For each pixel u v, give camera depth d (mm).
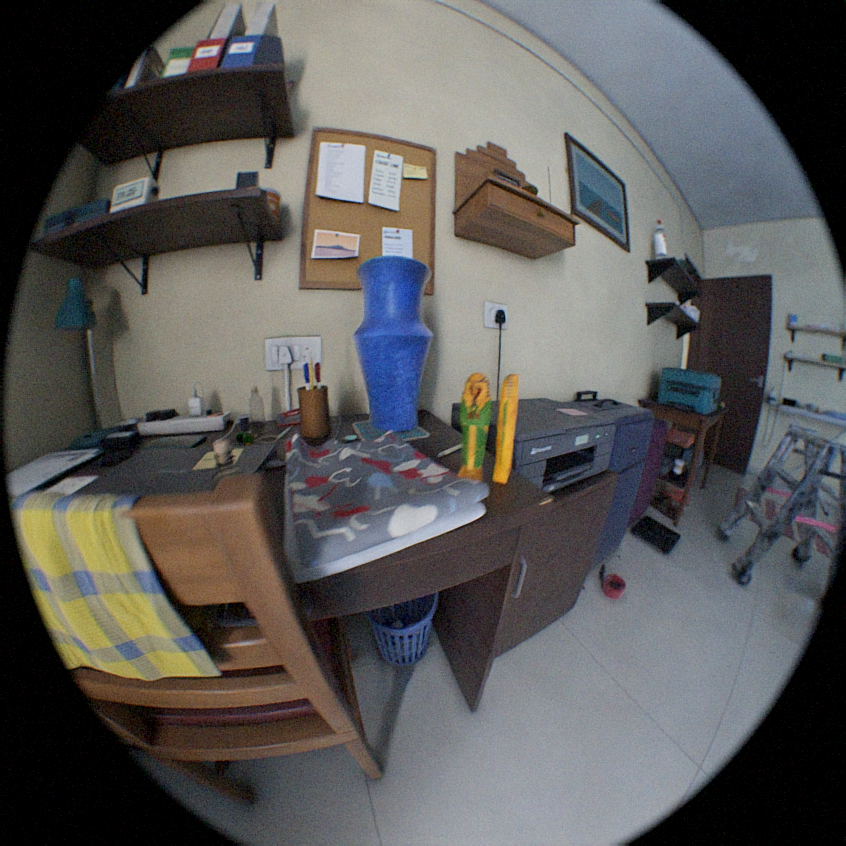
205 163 424
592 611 789
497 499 320
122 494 189
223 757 148
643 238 1237
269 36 257
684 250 1597
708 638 485
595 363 1196
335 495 276
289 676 173
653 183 1227
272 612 129
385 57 514
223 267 536
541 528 538
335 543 185
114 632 67
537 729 432
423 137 654
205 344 560
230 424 569
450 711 512
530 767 338
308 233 604
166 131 292
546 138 820
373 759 293
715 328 1851
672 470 1376
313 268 634
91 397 398
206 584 110
